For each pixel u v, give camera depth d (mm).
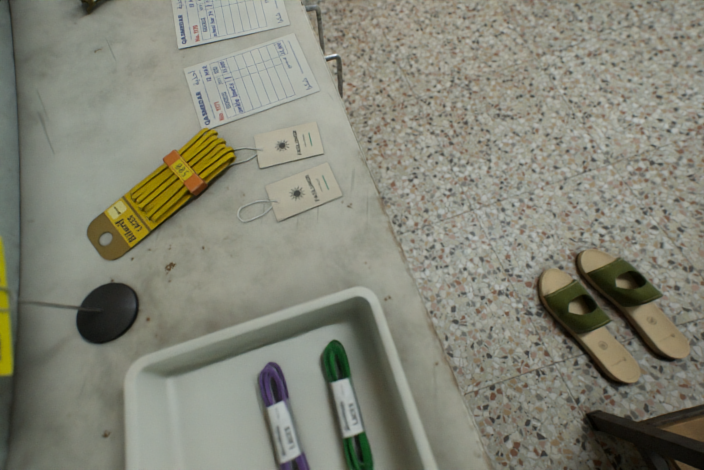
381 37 1115
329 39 1125
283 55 421
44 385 304
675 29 1048
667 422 623
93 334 309
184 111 401
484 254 847
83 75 426
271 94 401
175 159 359
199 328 312
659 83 990
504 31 1093
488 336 780
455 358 767
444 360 292
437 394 283
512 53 1061
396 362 252
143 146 386
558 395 734
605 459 695
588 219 864
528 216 876
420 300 311
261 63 418
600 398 729
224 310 317
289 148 373
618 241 841
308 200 350
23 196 371
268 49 425
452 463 267
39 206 365
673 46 1029
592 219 864
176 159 359
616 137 940
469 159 942
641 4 1090
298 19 443
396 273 320
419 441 234
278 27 440
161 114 401
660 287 800
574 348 763
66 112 407
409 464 263
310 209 348
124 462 280
